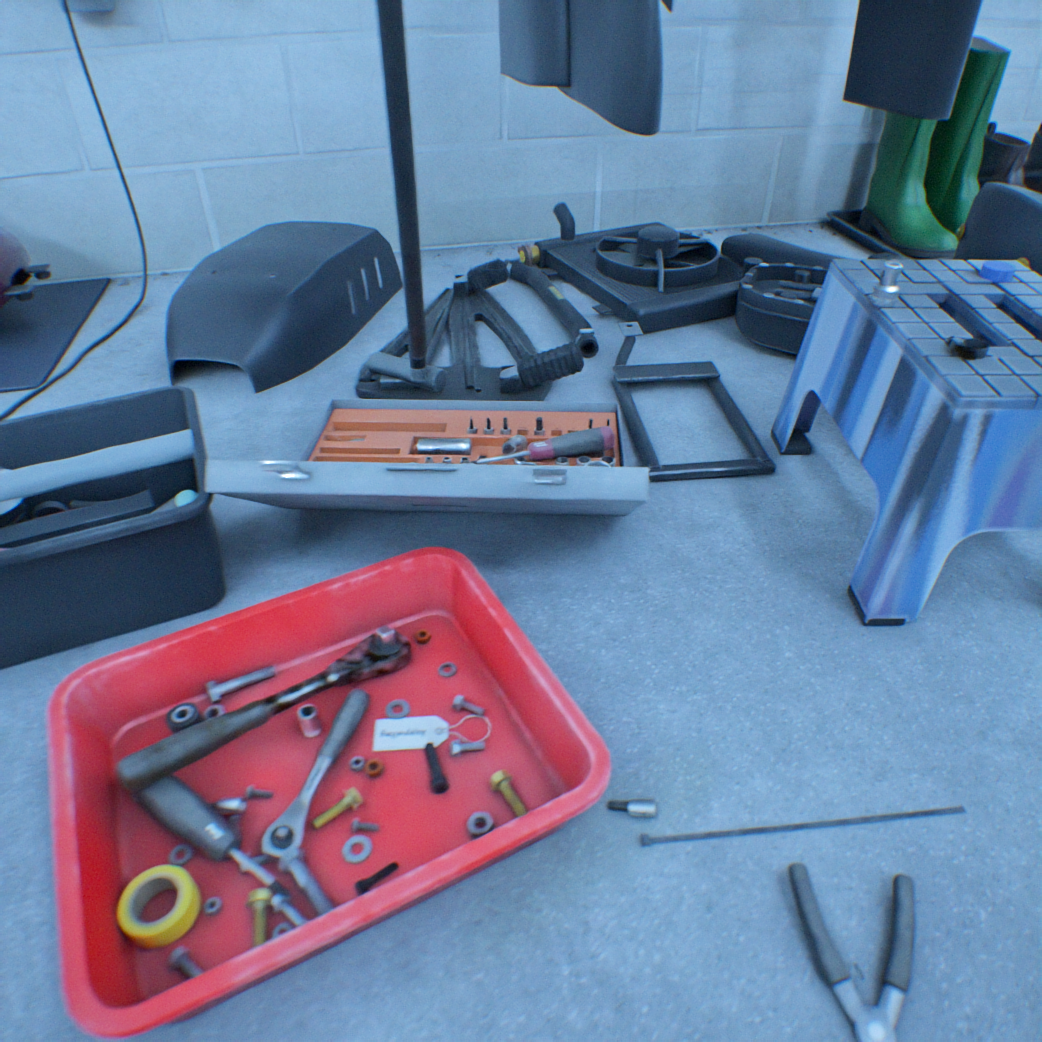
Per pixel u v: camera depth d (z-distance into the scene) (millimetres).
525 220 1563
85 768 536
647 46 838
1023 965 458
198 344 1062
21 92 1252
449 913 495
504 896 504
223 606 730
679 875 513
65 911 433
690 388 1066
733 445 945
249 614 630
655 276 1255
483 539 806
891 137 1485
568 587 744
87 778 532
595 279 1301
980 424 574
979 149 1472
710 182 1586
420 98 1384
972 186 1502
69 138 1310
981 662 657
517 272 1388
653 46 836
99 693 590
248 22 1258
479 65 1368
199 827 513
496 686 643
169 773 536
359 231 1310
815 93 1509
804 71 1478
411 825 543
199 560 682
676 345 1178
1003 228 834
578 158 1505
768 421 991
